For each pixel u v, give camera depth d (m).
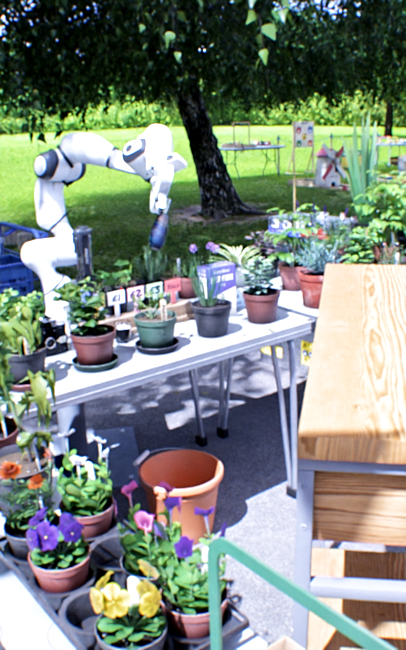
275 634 1.834
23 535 1.022
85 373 1.900
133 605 0.835
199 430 2.936
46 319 2.235
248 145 14.763
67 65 4.811
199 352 2.042
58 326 2.038
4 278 3.043
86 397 1.814
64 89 4.833
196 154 9.351
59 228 2.531
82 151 2.358
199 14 4.733
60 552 0.967
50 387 1.222
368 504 0.924
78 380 1.851
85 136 2.365
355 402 0.965
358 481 0.917
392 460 0.858
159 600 0.781
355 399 0.976
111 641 0.782
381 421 0.903
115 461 2.821
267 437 3.022
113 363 1.925
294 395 2.389
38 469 1.195
